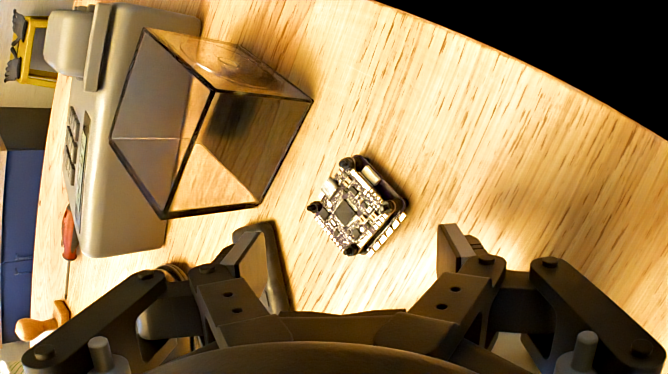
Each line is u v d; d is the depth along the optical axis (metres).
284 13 0.271
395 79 0.219
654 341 0.058
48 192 0.583
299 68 0.264
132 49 0.293
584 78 0.841
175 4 0.353
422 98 0.209
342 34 0.241
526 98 0.171
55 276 0.582
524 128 0.173
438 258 0.156
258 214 0.292
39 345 0.092
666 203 0.125
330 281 0.252
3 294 1.983
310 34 0.257
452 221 0.199
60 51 0.284
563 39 0.871
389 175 0.224
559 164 0.161
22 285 2.042
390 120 0.222
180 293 0.130
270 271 0.269
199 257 0.338
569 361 0.072
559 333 0.084
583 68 0.841
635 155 0.136
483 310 0.092
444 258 0.143
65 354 0.088
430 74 0.205
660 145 0.127
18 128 1.890
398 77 0.218
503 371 0.067
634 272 0.135
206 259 0.332
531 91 0.169
